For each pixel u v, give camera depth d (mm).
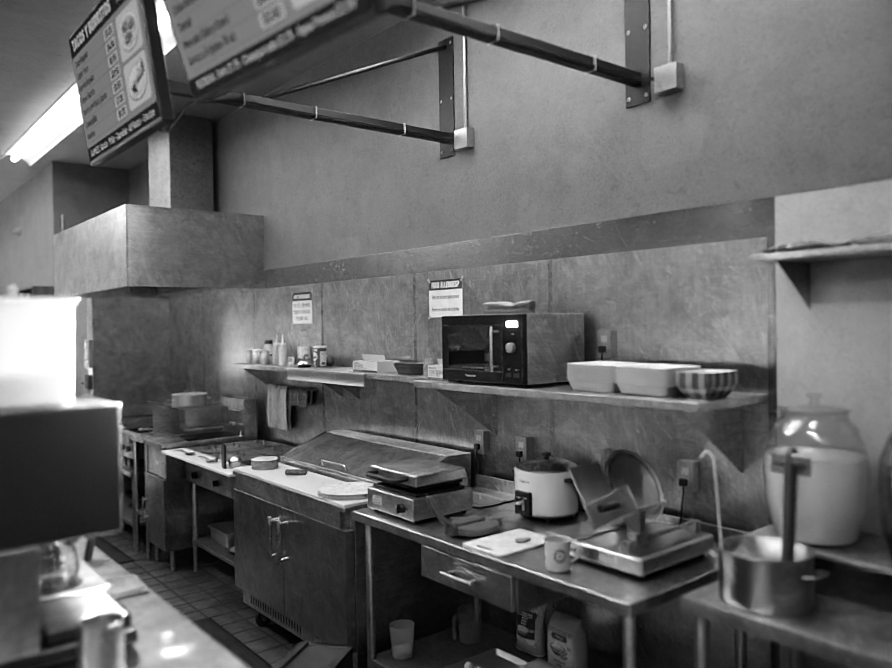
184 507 5373
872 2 2380
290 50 1964
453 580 2802
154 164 6324
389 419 4474
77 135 6740
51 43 4567
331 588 3474
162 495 5307
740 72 2726
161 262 5221
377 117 4513
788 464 2240
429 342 4162
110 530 1871
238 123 6022
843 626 1973
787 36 2591
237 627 4327
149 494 5524
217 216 5475
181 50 2319
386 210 4459
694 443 2898
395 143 4376
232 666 1797
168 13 2297
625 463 2742
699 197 2863
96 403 1881
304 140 5202
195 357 6817
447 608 3737
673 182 2950
